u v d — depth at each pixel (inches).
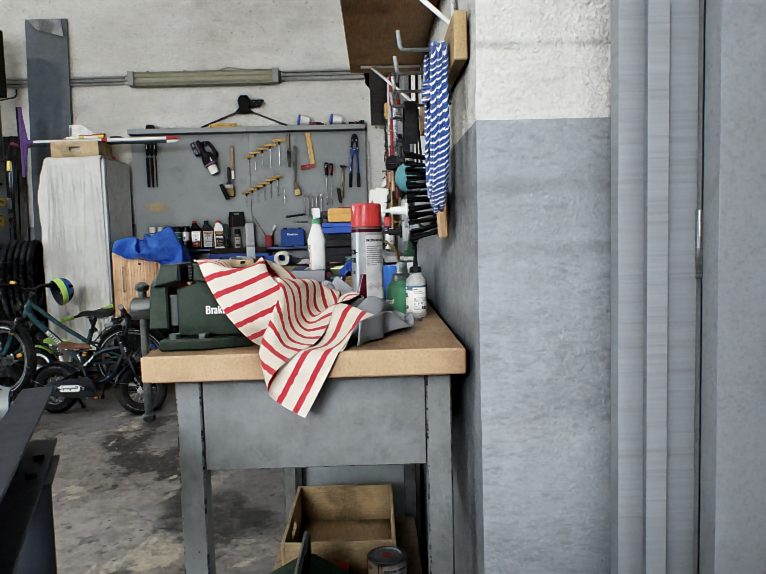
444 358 39.53
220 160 224.85
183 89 224.00
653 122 33.89
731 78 32.51
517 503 38.27
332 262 125.03
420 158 46.86
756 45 32.44
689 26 34.00
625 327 35.19
